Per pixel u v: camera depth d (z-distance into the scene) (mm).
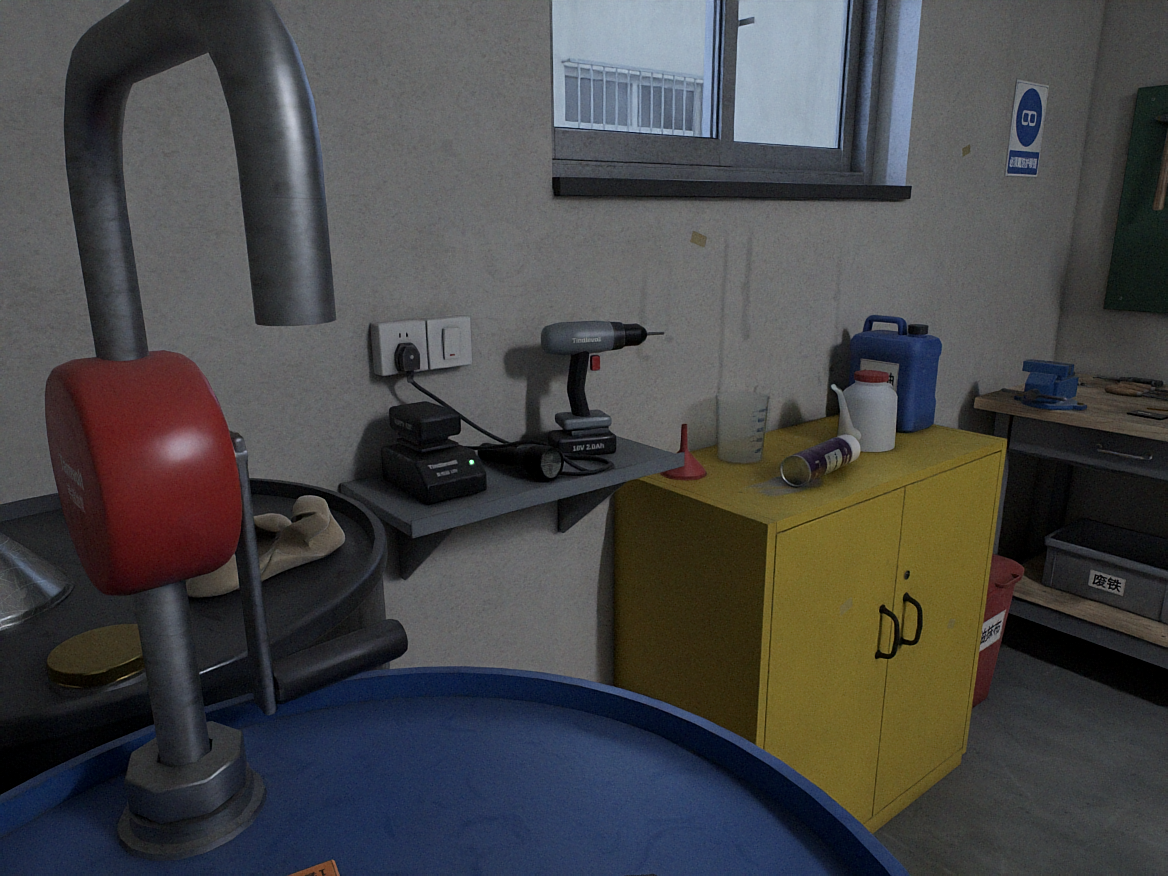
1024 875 1871
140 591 429
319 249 255
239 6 243
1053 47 2609
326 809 507
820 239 2073
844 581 1667
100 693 601
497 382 1555
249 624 507
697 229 1799
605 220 1636
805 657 1633
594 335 1481
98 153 392
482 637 1656
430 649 1583
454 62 1372
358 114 1291
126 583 413
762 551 1488
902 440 1997
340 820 497
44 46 1031
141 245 1141
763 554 1487
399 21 1301
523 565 1685
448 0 1344
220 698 653
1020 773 2211
